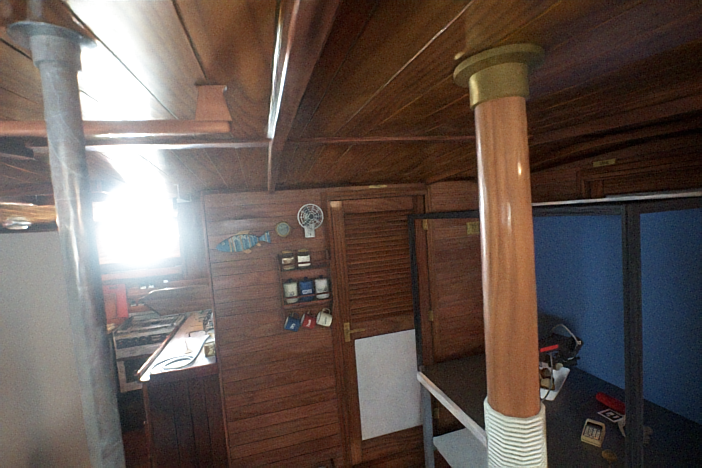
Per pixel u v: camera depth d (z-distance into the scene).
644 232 1.633
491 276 0.598
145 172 1.471
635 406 0.891
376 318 2.394
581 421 1.567
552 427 1.543
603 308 1.871
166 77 0.568
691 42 0.551
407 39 0.487
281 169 1.675
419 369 2.214
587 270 1.946
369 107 0.843
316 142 1.211
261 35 0.448
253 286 2.152
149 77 0.563
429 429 2.222
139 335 2.922
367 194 2.325
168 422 2.047
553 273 2.181
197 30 0.424
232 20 0.407
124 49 0.460
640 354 0.887
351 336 2.344
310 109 0.827
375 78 0.640
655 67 0.666
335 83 0.653
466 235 2.560
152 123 0.589
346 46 0.498
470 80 0.601
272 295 2.186
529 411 0.589
